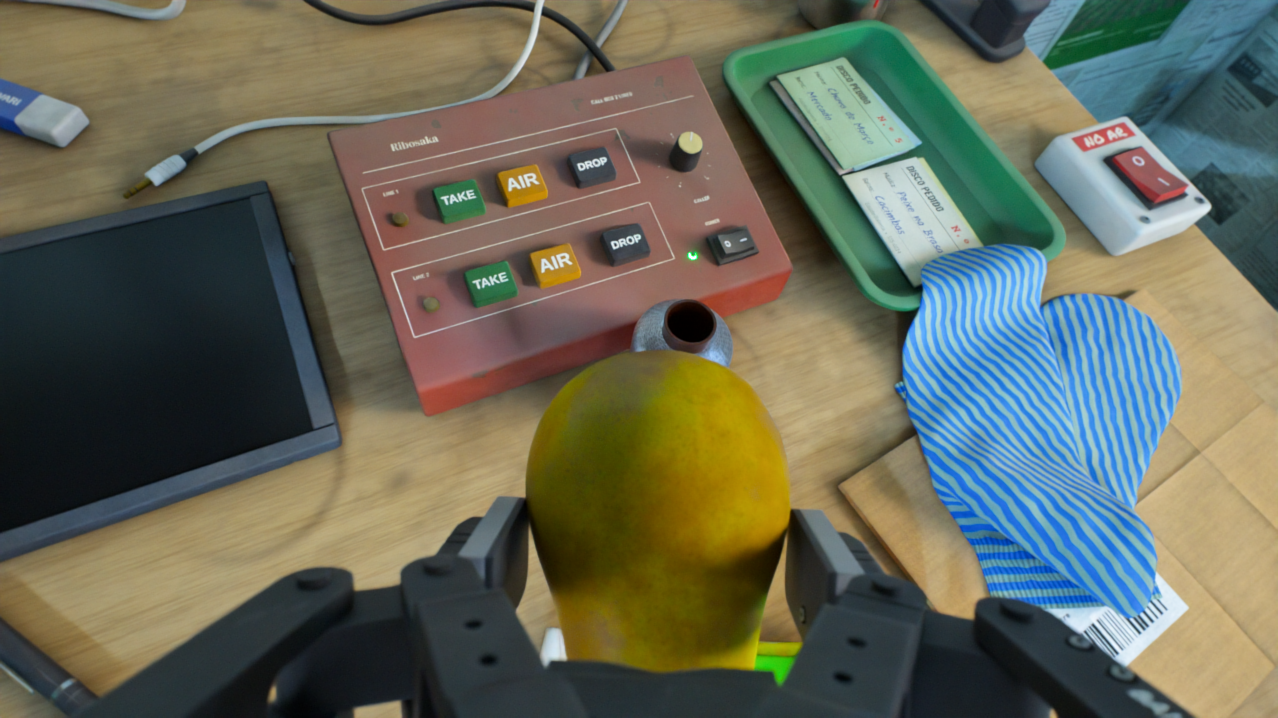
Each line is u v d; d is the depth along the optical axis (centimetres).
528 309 34.2
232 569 30.8
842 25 48.7
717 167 38.7
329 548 31.6
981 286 39.4
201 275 36.0
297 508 32.3
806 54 48.4
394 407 34.9
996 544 34.3
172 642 29.4
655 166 38.0
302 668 11.3
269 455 32.1
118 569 30.4
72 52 43.1
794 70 48.6
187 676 9.1
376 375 35.6
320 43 45.7
